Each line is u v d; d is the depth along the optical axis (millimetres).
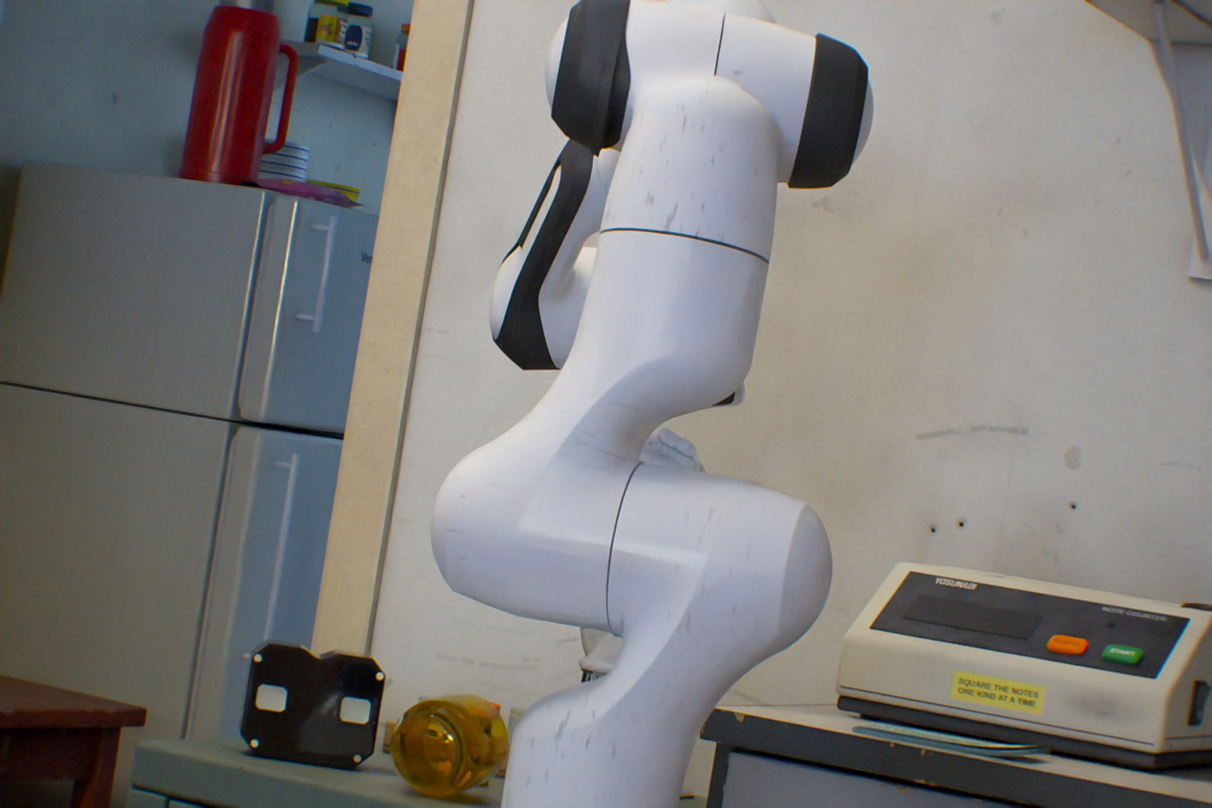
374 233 5124
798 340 2916
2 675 4896
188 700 4948
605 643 2500
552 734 1997
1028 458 2810
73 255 5099
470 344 3065
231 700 4939
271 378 4921
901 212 2881
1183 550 2742
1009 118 2842
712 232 2013
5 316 5150
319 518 5095
